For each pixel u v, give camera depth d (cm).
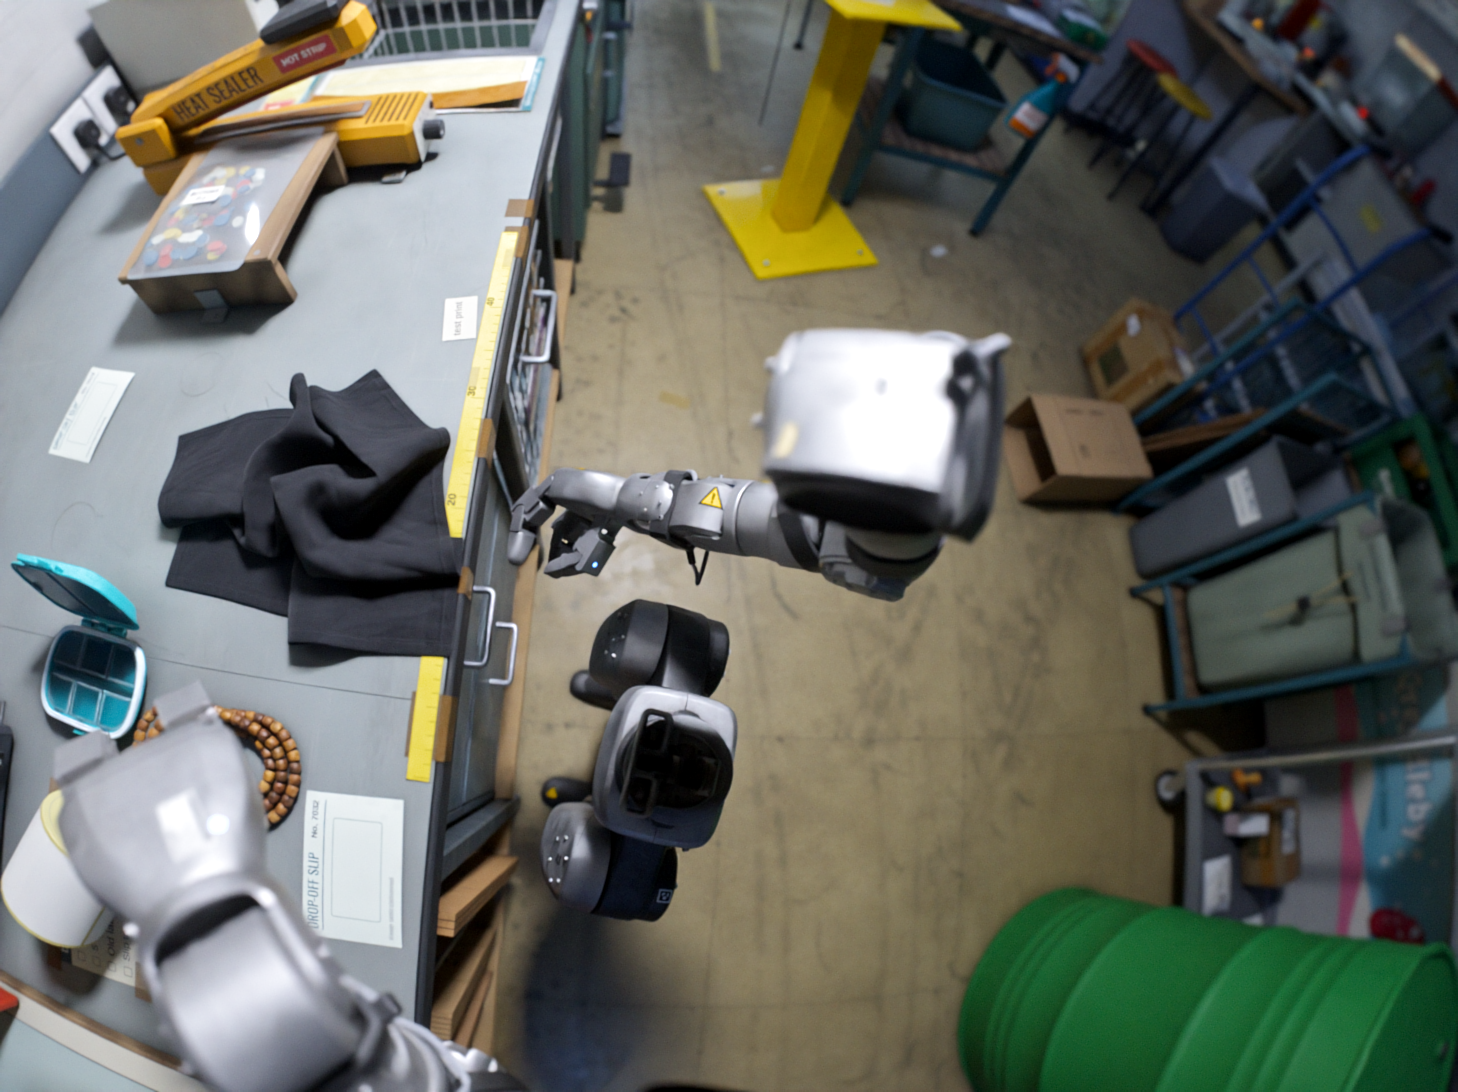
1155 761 113.5
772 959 104.7
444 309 49.7
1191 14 119.1
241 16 55.0
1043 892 105.5
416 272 51.3
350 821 36.3
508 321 49.3
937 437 15.3
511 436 77.2
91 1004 30.6
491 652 92.1
